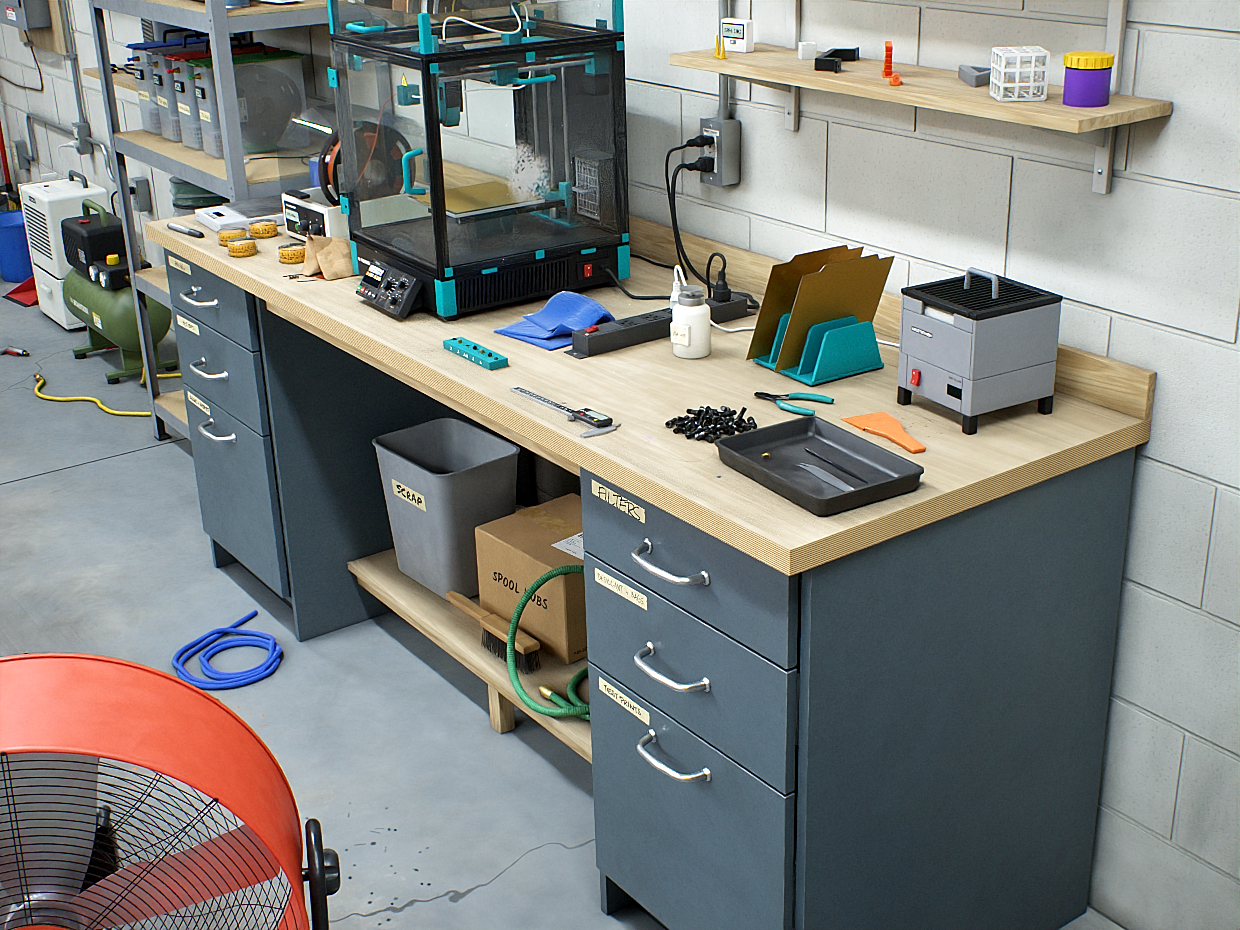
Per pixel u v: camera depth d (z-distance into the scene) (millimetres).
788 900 2144
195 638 3562
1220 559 2225
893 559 2027
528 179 2768
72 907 1961
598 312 2695
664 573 2103
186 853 1970
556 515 3260
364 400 3441
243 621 3619
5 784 1780
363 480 3501
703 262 3006
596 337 2581
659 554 2178
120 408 4989
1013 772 2342
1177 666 2335
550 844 2811
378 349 2702
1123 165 2194
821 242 2747
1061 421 2256
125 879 1860
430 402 3544
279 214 3482
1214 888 2383
